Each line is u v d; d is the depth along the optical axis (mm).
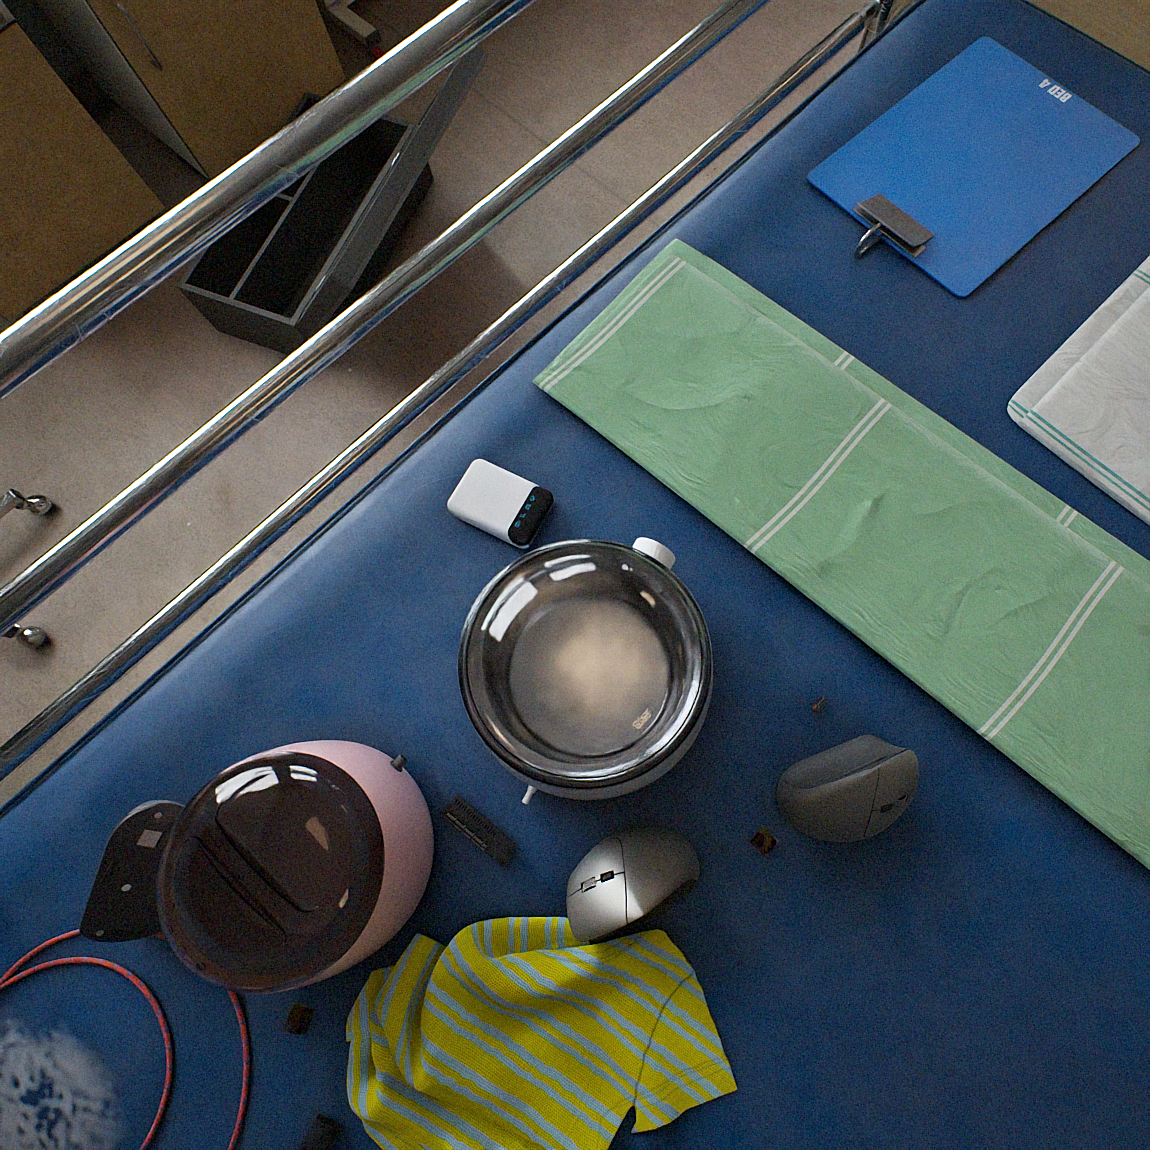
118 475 1437
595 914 461
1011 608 558
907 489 589
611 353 633
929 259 667
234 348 1520
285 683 568
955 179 694
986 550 572
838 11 1773
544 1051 474
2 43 1134
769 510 585
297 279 1533
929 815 527
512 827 530
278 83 1523
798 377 622
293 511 640
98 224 1456
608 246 725
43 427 1473
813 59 786
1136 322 638
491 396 639
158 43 1304
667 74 601
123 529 495
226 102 1467
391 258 1580
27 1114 482
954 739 545
